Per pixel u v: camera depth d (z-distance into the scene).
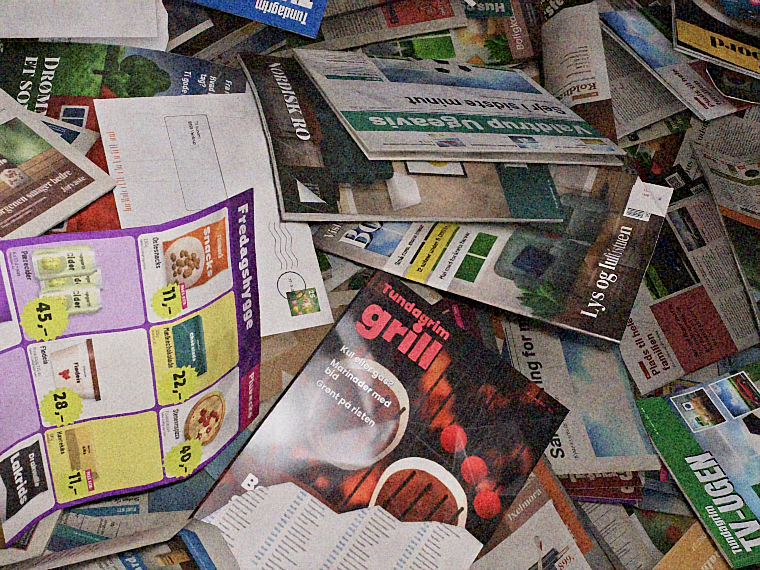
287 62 0.749
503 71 0.867
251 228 0.585
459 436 0.677
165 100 0.685
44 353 0.501
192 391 0.557
